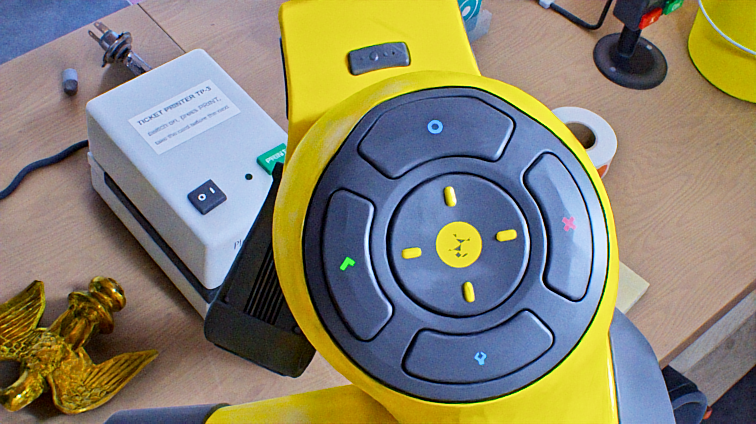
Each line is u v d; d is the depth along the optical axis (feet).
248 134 3.387
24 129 3.828
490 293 0.832
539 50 4.384
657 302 3.712
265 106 4.027
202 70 3.525
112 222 3.637
